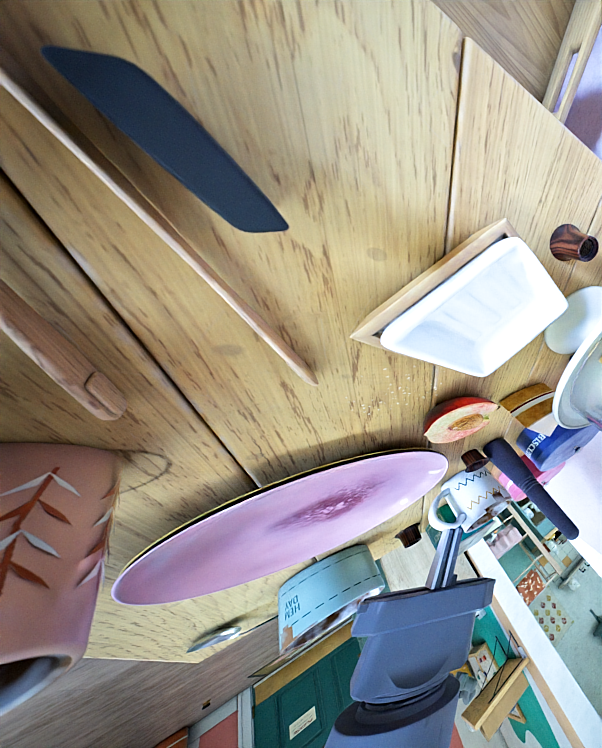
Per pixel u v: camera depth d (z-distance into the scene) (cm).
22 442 10.0
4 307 7.4
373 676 18.4
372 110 10.0
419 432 26.0
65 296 8.6
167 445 13.2
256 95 8.3
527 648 136.0
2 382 8.9
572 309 26.3
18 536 8.1
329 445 19.9
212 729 198.0
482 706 125.5
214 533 17.1
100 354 9.9
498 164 14.1
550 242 19.9
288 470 19.0
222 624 26.9
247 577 21.2
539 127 14.1
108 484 10.9
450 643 21.4
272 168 9.5
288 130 9.1
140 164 7.9
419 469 28.4
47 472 9.7
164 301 10.0
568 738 123.2
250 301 11.5
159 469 13.7
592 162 17.7
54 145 7.0
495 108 12.4
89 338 9.5
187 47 7.2
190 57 7.3
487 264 13.2
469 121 12.1
